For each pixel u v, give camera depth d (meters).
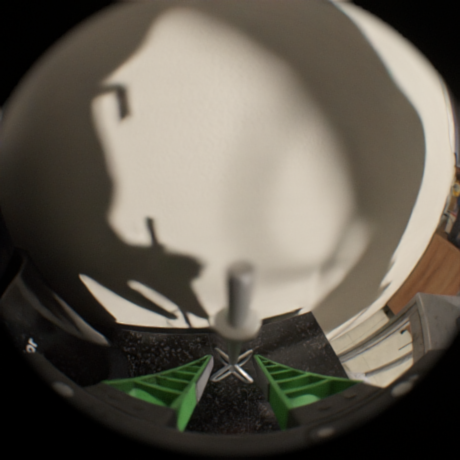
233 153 0.081
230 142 0.078
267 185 0.094
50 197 0.064
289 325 0.160
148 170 0.077
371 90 0.064
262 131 0.078
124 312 0.134
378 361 0.359
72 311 0.057
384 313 0.714
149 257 0.103
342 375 0.073
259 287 0.140
